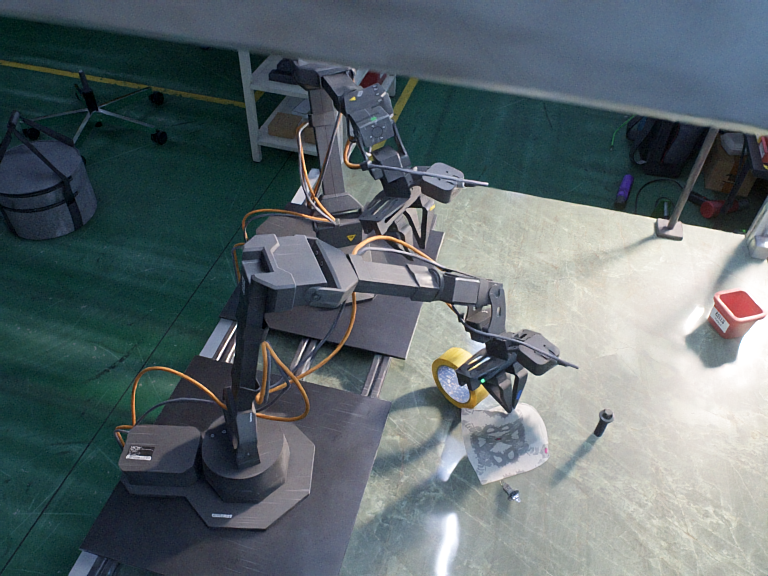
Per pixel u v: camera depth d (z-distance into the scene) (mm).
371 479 1061
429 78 69
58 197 2580
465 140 3327
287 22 68
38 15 75
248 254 746
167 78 3676
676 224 1547
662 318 1342
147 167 3061
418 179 886
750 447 1129
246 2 67
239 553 931
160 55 3874
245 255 745
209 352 1239
